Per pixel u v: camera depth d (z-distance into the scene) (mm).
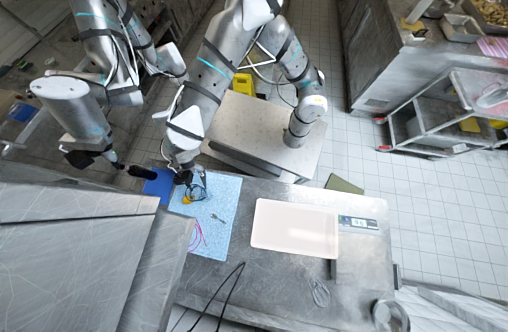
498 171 1553
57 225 124
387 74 1253
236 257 618
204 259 618
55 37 1336
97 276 166
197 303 525
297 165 866
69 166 1222
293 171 854
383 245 548
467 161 1611
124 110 1649
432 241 1344
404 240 1362
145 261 245
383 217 647
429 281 1232
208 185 729
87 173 1373
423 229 1386
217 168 1705
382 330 490
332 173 1603
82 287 150
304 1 2984
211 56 301
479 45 989
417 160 1642
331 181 1572
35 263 112
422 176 1574
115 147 1618
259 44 423
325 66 2230
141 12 1599
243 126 972
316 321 527
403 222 1419
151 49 607
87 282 155
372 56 1424
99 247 165
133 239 215
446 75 1088
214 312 504
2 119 968
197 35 2665
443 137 1189
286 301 554
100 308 173
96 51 352
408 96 1413
